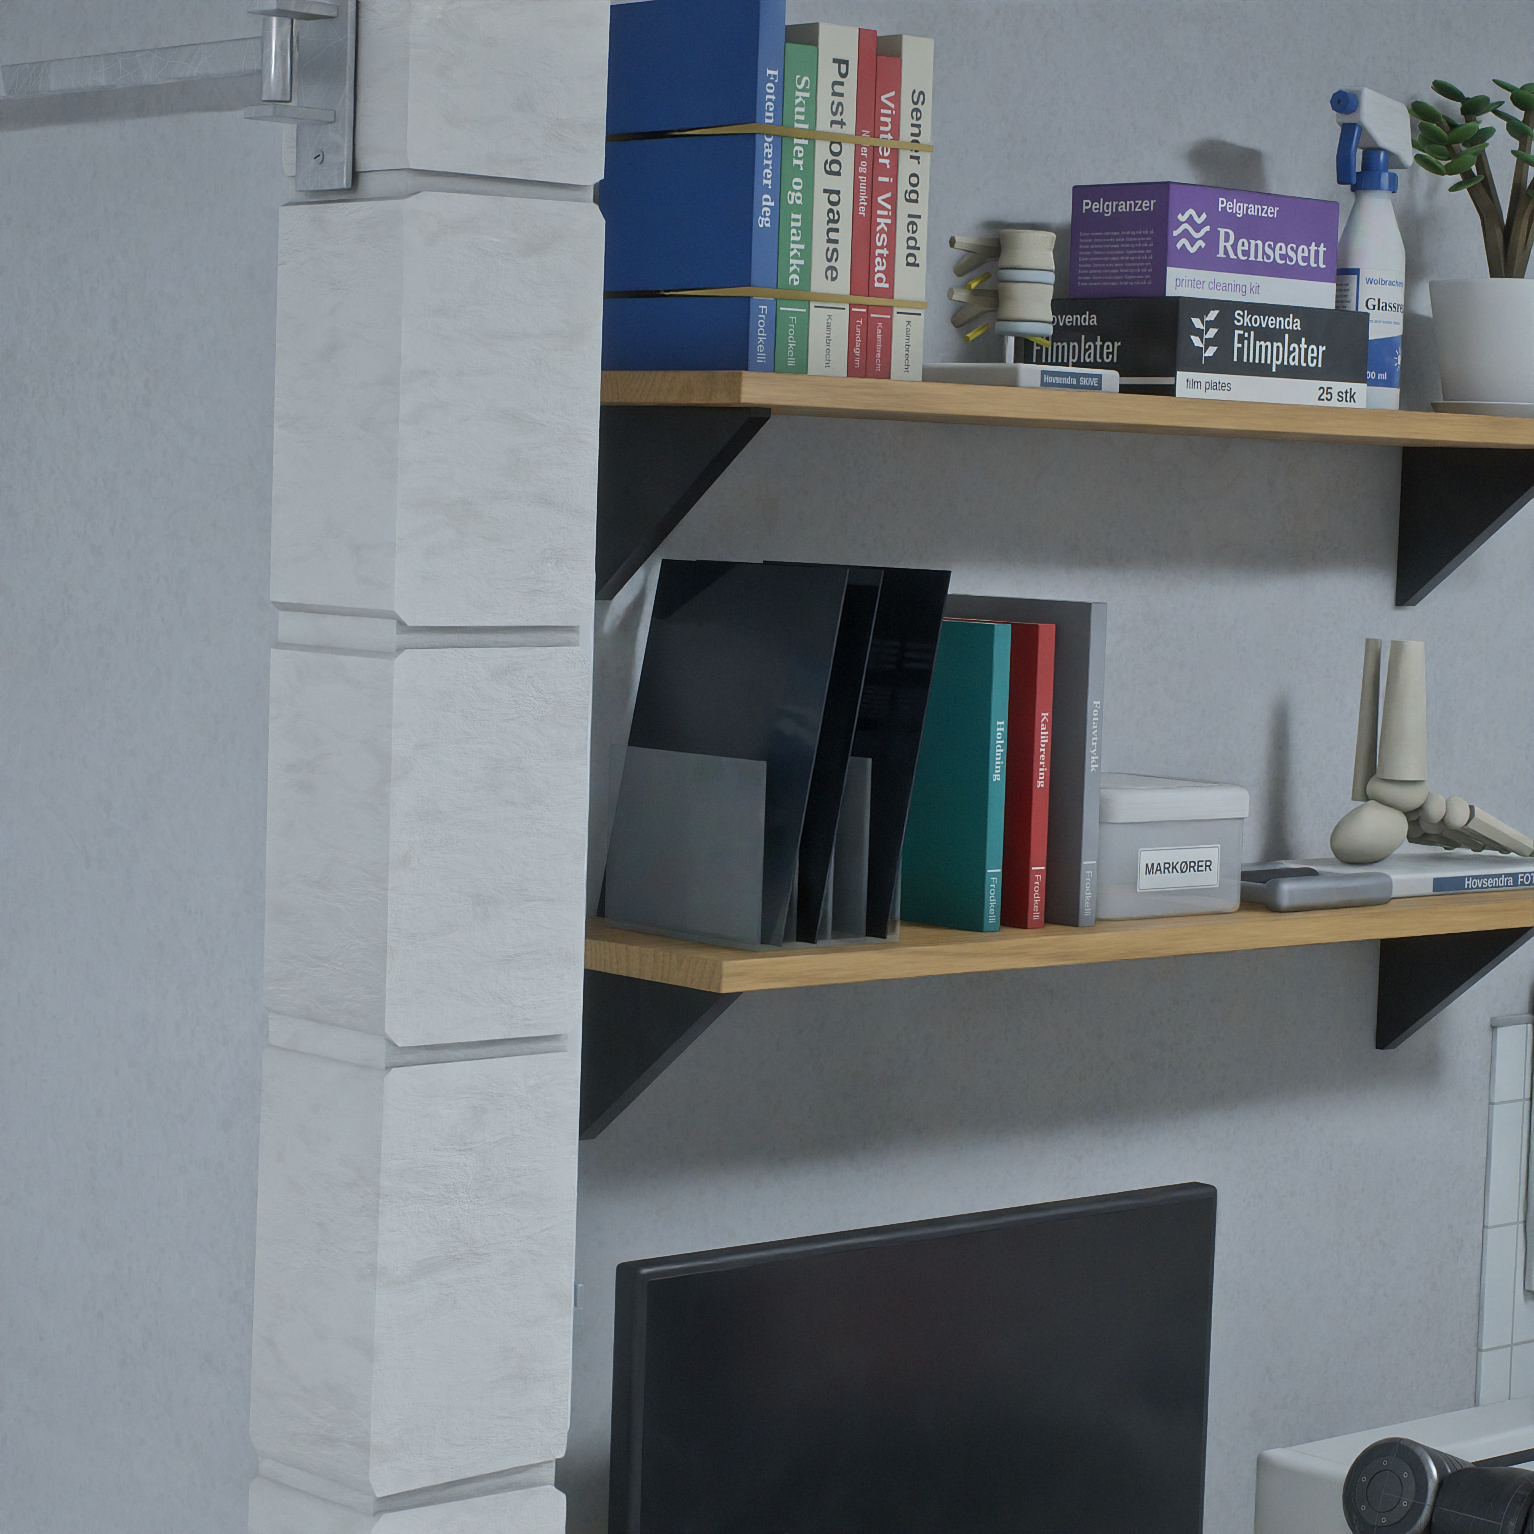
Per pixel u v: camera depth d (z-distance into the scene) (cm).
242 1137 187.7
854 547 271.2
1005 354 264.2
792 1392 243.8
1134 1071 294.8
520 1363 184.4
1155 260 267.9
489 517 179.2
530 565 181.0
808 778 241.3
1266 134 296.8
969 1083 283.0
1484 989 323.1
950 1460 253.8
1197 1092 299.9
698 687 250.4
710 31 240.6
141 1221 194.6
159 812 192.5
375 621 178.0
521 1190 183.7
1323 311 274.5
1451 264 313.0
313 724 181.1
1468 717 318.9
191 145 189.1
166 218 190.9
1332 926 275.0
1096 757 261.6
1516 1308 328.4
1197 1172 300.6
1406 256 309.1
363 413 177.4
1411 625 313.0
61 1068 200.0
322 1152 181.4
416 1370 180.3
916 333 248.1
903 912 262.3
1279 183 298.3
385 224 175.8
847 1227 275.8
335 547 179.2
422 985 178.8
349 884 179.3
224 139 186.9
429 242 175.7
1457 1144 322.2
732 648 248.6
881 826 248.5
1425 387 311.9
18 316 201.4
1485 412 296.5
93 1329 198.2
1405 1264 318.8
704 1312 238.3
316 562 180.4
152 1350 194.1
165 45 190.6
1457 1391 324.8
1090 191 272.0
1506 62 315.7
